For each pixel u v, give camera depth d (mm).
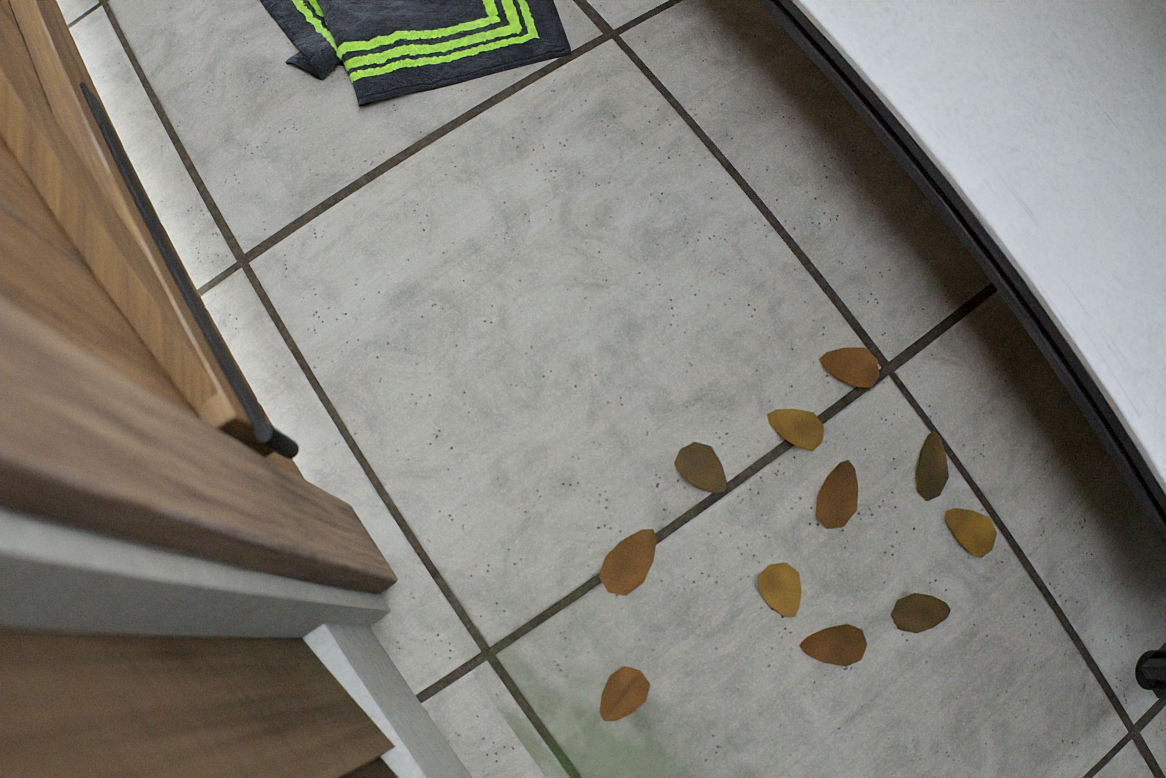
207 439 490
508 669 827
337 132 958
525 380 889
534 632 835
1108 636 820
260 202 941
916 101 698
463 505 863
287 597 545
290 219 935
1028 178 681
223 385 592
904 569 842
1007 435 870
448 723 816
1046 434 870
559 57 976
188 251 929
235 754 409
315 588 626
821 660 817
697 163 941
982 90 701
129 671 376
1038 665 816
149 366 535
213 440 501
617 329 900
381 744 639
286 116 964
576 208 930
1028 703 807
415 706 792
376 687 711
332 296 913
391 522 860
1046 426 871
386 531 858
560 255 918
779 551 848
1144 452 632
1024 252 666
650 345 896
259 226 934
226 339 904
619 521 858
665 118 953
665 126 951
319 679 638
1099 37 717
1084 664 814
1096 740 795
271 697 520
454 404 885
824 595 838
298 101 968
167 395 537
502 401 885
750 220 925
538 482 867
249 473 537
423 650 832
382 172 946
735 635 831
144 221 645
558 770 802
